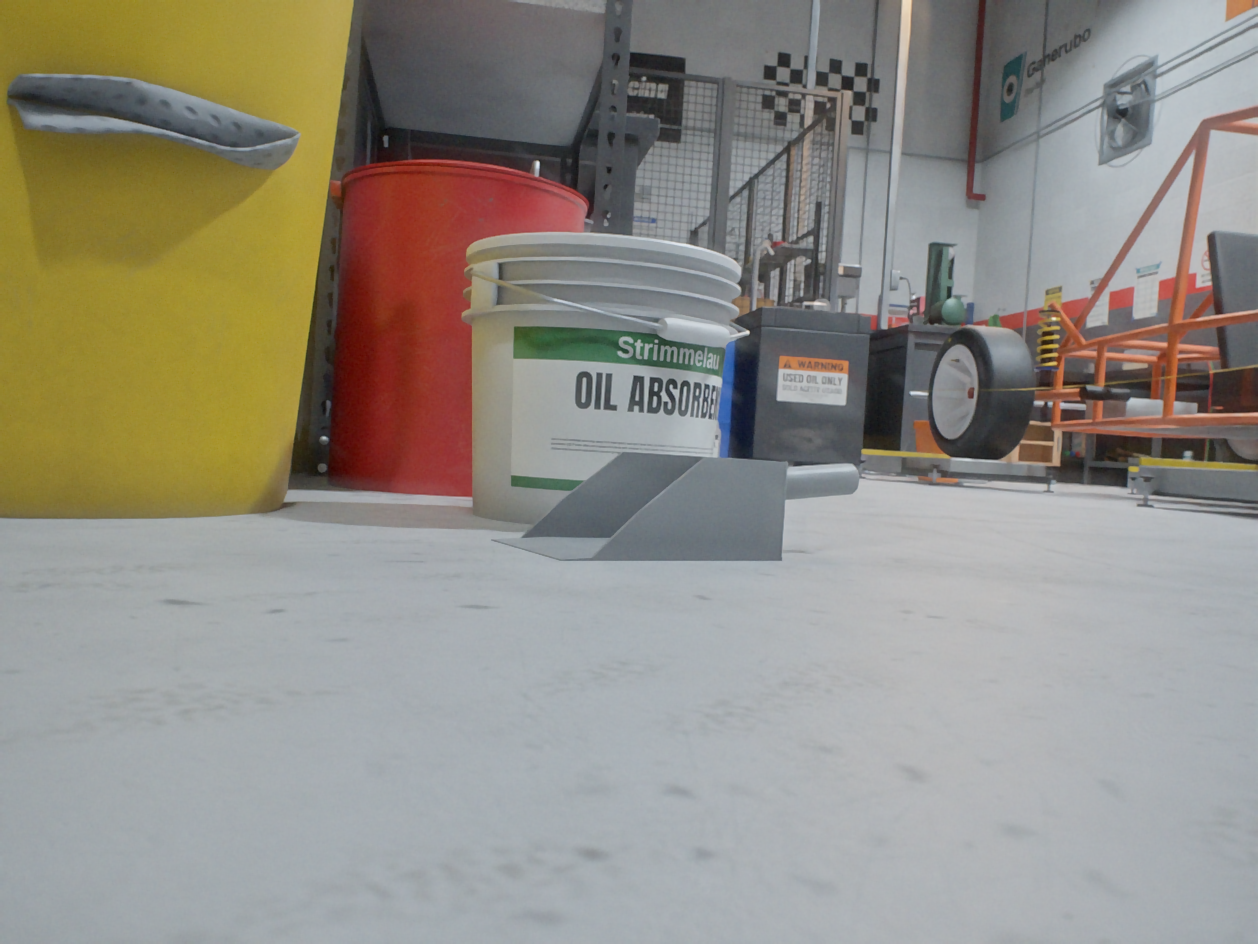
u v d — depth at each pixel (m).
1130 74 8.912
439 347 1.168
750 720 0.265
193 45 0.673
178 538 0.591
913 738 0.258
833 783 0.218
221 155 0.696
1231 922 0.161
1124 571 0.760
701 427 0.883
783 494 0.675
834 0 11.124
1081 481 9.254
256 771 0.202
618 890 0.158
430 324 1.167
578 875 0.163
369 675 0.288
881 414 6.339
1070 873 0.176
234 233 0.717
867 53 11.200
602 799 0.199
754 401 5.918
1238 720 0.300
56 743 0.212
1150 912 0.163
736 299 6.742
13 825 0.169
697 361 0.865
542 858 0.169
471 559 0.578
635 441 0.839
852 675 0.329
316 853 0.165
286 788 0.194
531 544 0.668
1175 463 2.695
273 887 0.152
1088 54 9.538
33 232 0.628
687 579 0.549
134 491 0.682
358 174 1.207
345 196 1.251
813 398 5.947
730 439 6.091
